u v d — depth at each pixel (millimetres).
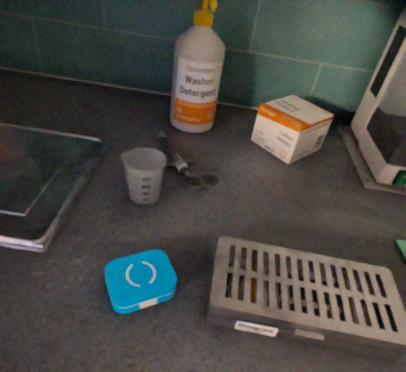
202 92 590
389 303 357
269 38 667
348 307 347
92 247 406
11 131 562
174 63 585
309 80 711
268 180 557
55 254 392
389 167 561
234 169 569
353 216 514
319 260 391
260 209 499
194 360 320
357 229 492
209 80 581
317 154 642
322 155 642
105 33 690
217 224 463
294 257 390
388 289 372
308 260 390
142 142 598
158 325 342
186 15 655
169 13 655
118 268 362
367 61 677
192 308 361
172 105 630
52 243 404
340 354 342
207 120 635
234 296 340
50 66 745
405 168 560
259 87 731
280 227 475
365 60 676
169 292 356
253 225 471
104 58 722
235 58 697
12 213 423
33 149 528
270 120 599
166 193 500
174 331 339
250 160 597
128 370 305
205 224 461
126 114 668
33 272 370
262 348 337
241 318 335
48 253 392
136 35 687
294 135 570
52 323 330
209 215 475
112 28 682
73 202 458
